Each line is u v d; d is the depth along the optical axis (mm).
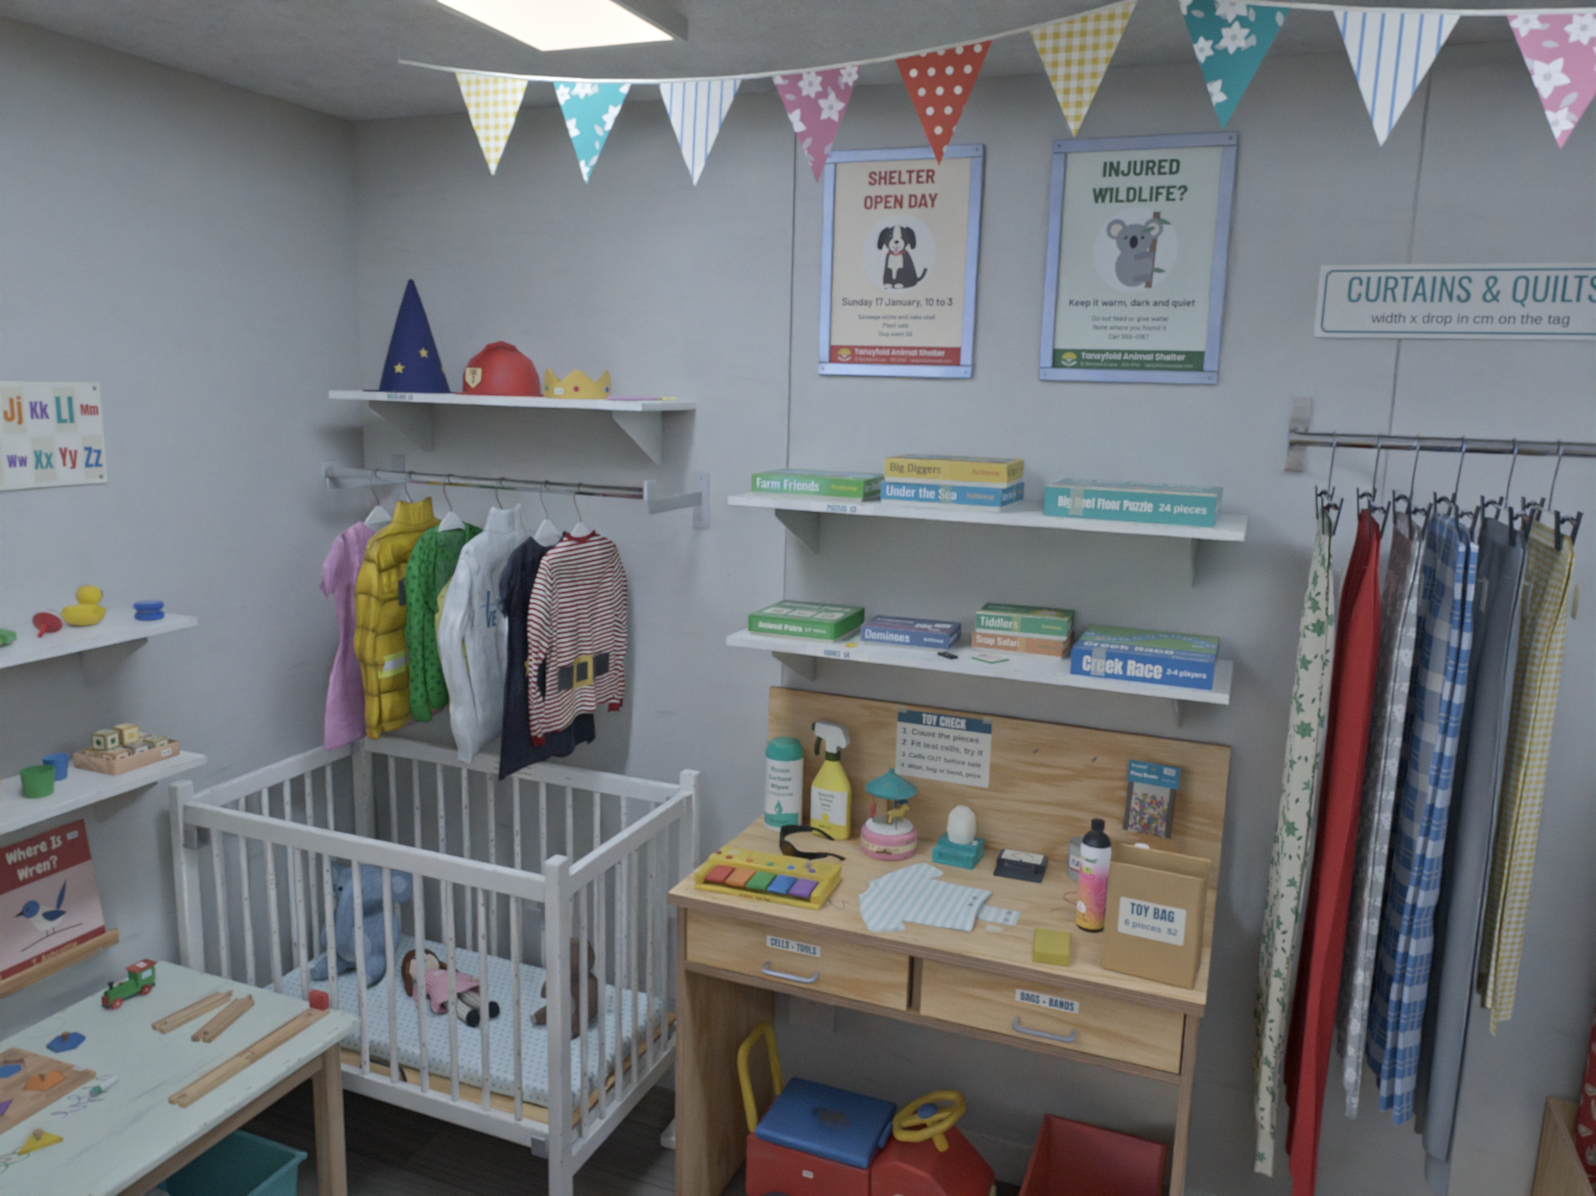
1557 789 2114
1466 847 1830
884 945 2096
